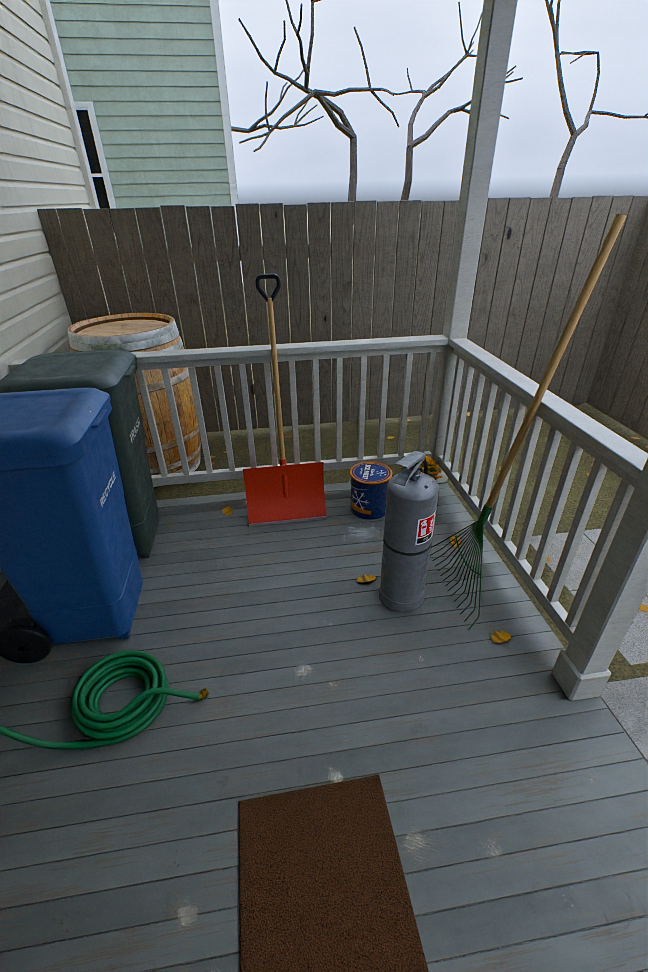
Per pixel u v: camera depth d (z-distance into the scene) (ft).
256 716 5.287
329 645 6.102
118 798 4.590
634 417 11.003
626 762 4.789
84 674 5.483
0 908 3.893
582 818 4.372
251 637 6.236
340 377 8.039
